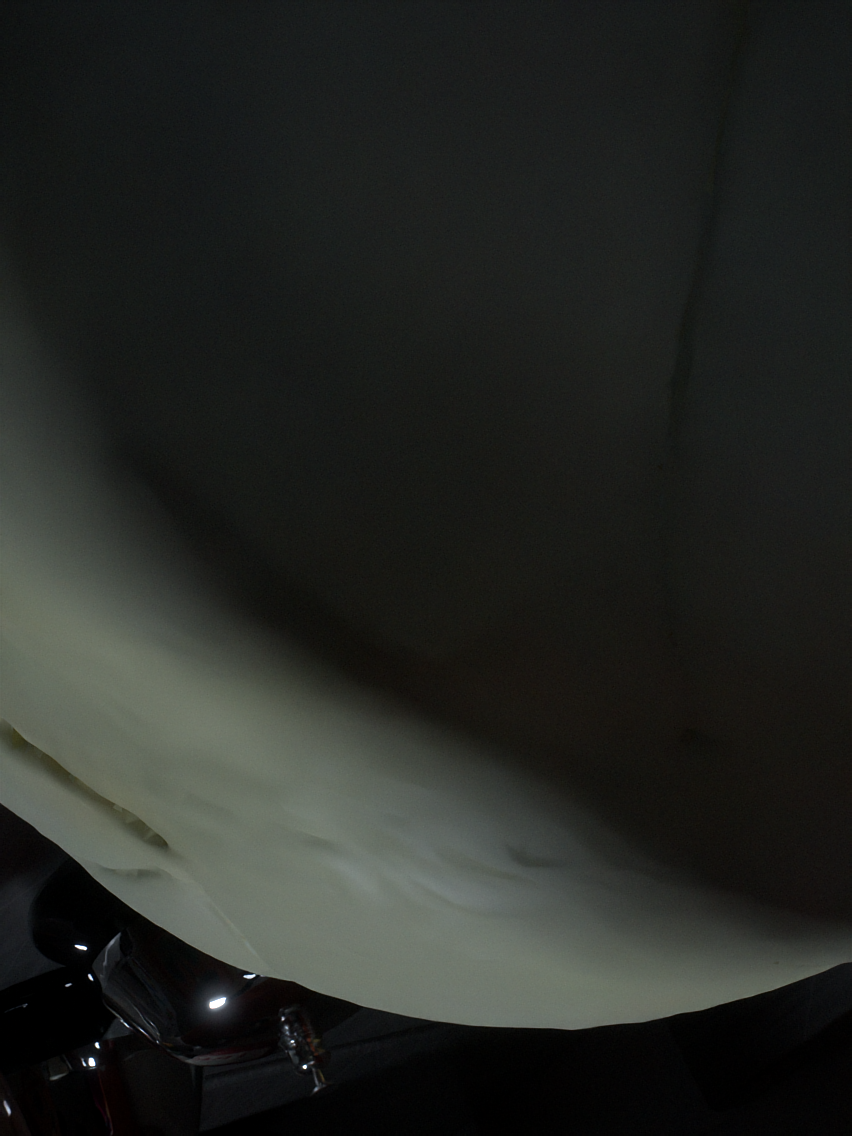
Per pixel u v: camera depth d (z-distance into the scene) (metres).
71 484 0.091
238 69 0.079
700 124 0.078
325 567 0.088
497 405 0.083
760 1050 0.719
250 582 0.090
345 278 0.081
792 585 0.086
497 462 0.084
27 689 0.108
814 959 0.110
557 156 0.078
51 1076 0.507
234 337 0.084
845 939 0.108
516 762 0.097
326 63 0.078
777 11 0.076
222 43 0.079
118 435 0.088
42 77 0.082
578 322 0.081
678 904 0.103
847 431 0.081
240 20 0.078
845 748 0.093
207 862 0.109
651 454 0.084
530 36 0.077
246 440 0.086
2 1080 0.368
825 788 0.095
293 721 0.099
